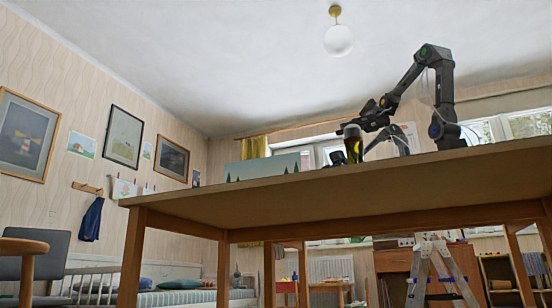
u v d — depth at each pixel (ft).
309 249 12.732
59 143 9.157
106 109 10.896
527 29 9.975
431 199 3.939
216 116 14.545
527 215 4.066
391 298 11.215
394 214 4.644
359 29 9.801
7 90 8.031
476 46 10.653
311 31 9.824
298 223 5.112
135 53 10.466
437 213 4.446
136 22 9.242
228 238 5.462
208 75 11.709
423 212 4.515
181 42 10.076
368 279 10.633
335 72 11.784
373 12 9.189
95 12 8.848
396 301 11.130
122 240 10.641
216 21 9.325
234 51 10.556
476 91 12.598
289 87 12.595
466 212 4.323
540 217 4.038
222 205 3.885
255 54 10.729
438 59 3.496
